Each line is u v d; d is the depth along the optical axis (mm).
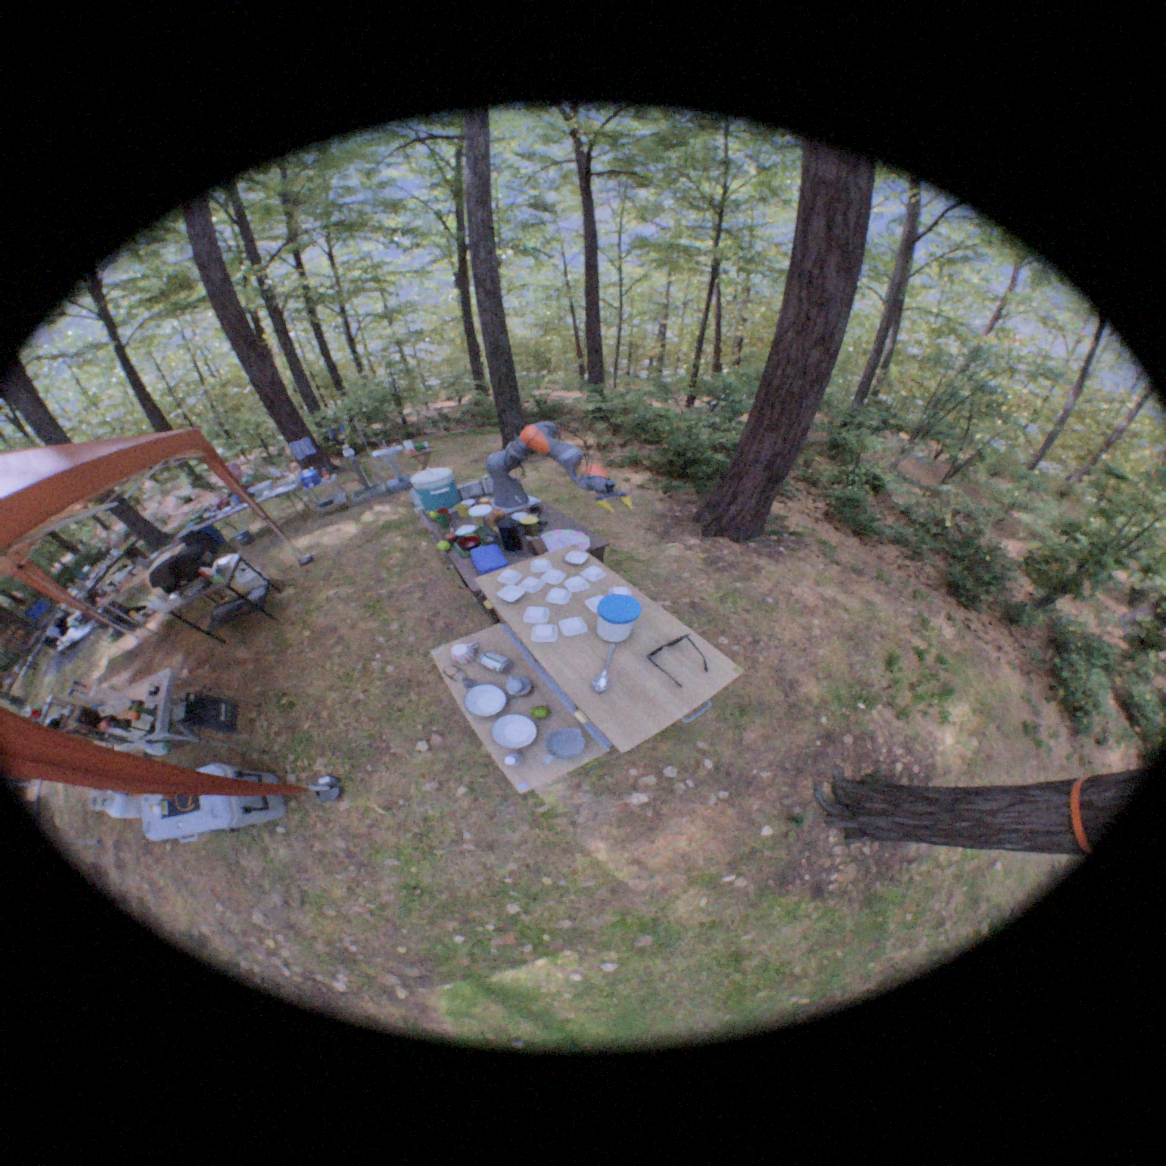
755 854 786
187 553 1340
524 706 973
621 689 663
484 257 1822
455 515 1794
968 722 1053
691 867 783
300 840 734
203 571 1426
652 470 4347
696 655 731
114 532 4824
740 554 2694
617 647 761
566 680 686
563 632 802
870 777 967
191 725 824
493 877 761
